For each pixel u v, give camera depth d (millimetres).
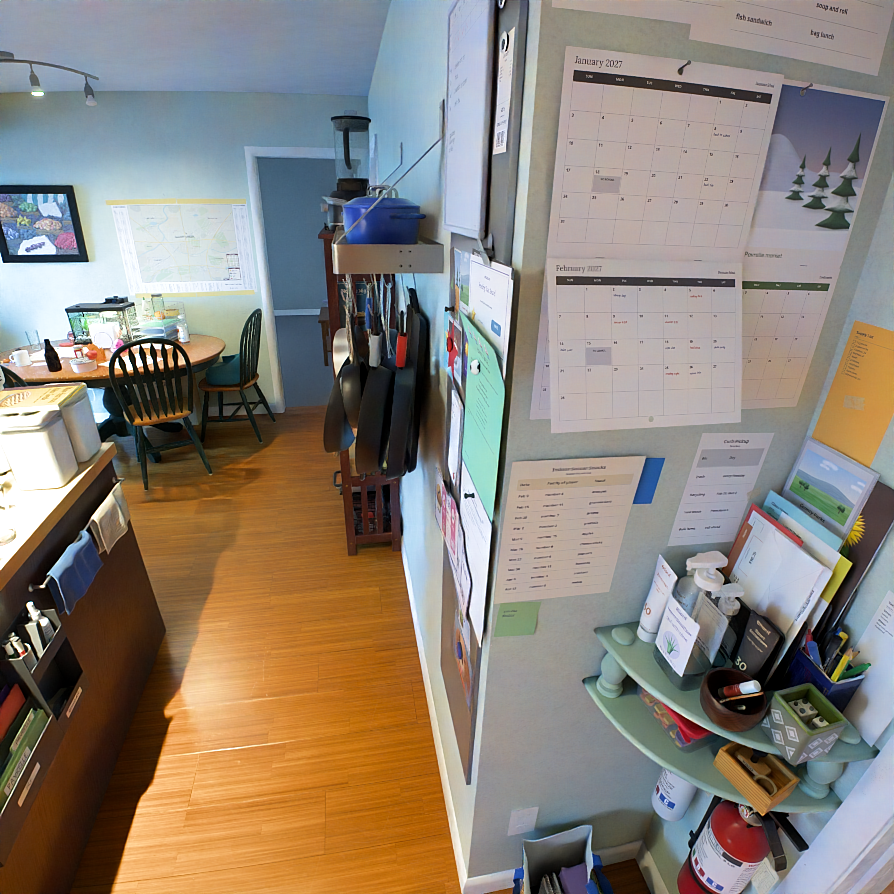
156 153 3432
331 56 2542
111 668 1666
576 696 1015
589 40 514
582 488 772
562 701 1014
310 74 2914
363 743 1738
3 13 1778
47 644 1265
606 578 876
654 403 648
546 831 1260
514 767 1093
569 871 1227
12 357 3297
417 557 2033
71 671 1378
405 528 2517
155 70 2751
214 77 2954
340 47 2388
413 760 1688
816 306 707
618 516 816
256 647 2107
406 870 1387
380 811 1534
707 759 836
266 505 3098
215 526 2884
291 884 1344
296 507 3087
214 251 3786
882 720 692
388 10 1898
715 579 740
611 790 1225
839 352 746
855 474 723
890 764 670
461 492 1001
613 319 626
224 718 1803
